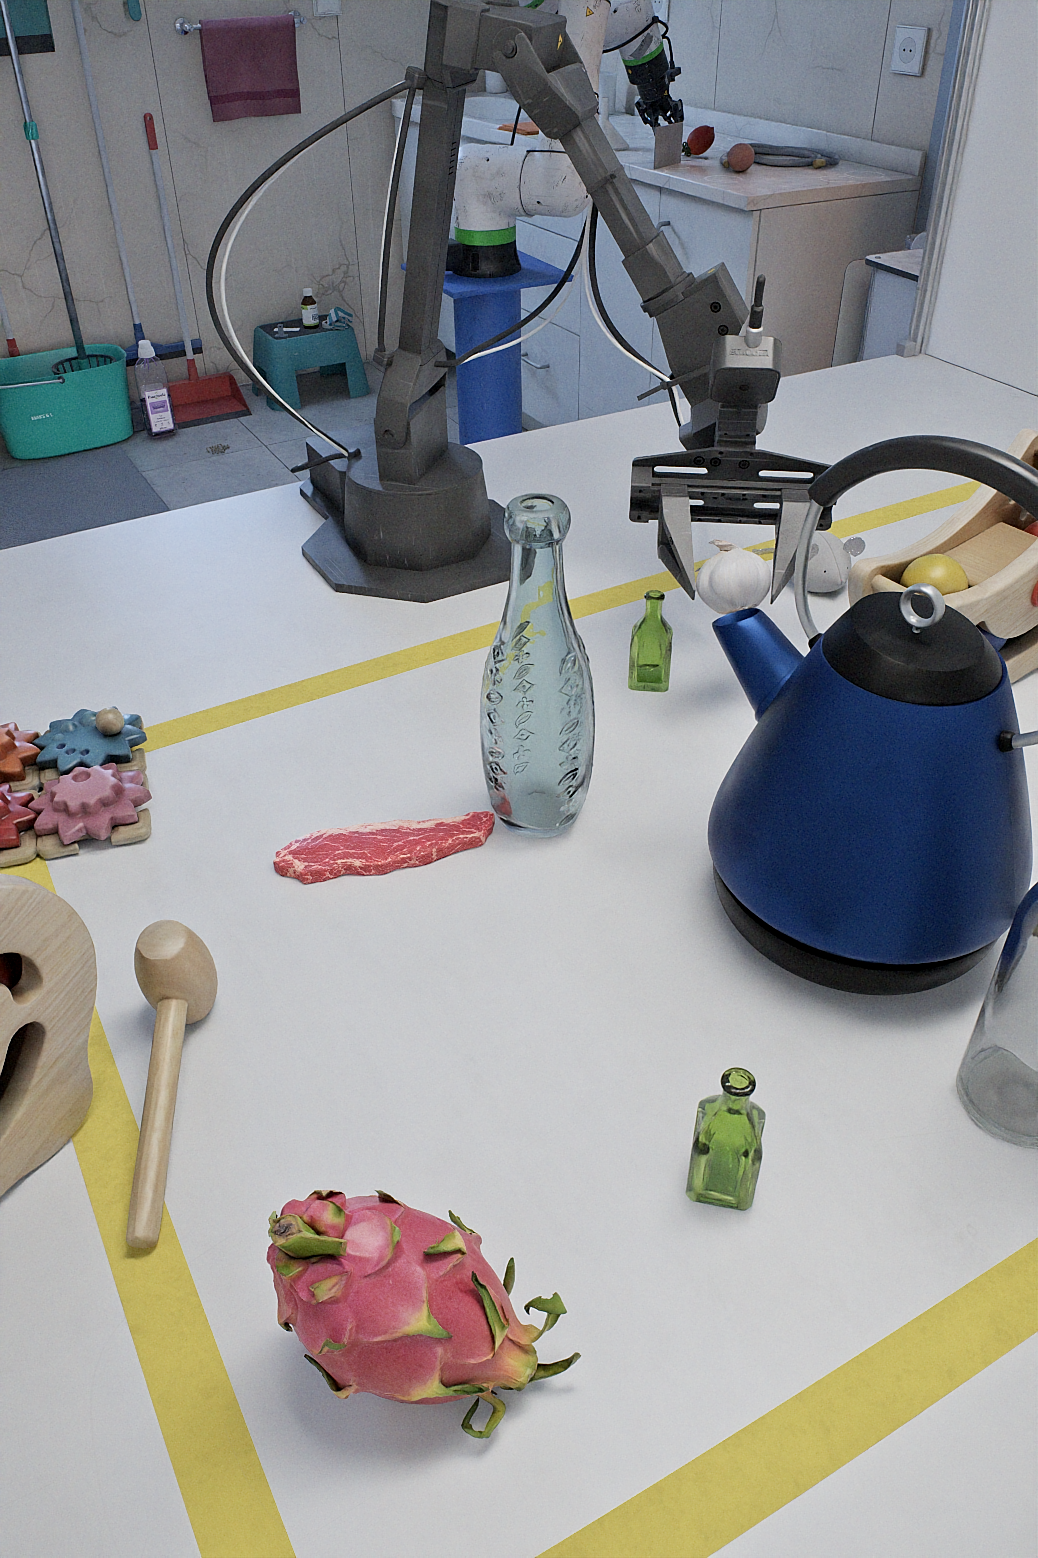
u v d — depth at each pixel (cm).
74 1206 52.8
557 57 81.6
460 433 270.3
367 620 96.0
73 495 322.1
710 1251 50.7
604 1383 46.1
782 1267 50.1
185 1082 58.5
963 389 140.6
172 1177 54.0
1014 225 133.8
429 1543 41.5
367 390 386.8
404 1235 43.0
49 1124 53.9
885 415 133.4
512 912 68.1
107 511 312.9
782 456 81.3
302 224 377.9
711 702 85.6
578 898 69.0
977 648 55.5
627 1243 51.1
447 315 379.0
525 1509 42.4
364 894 69.5
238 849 73.0
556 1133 55.8
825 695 56.2
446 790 77.5
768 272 241.5
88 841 73.7
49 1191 53.4
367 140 373.1
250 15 336.2
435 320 94.1
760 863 59.7
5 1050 49.9
